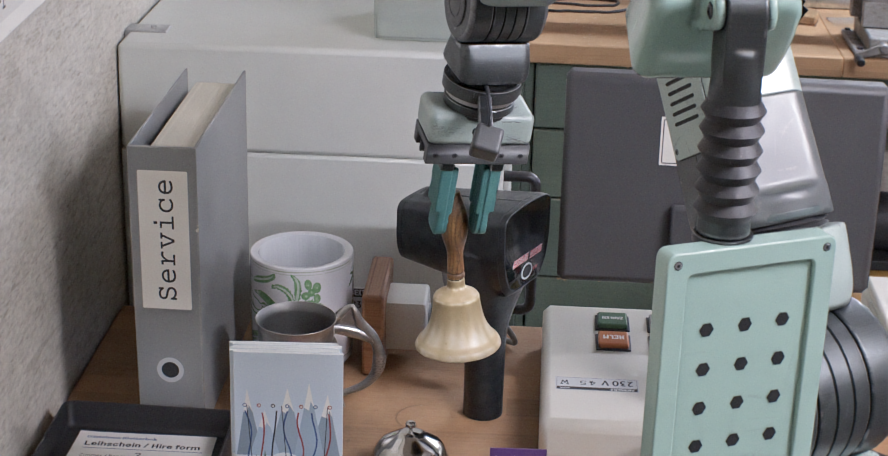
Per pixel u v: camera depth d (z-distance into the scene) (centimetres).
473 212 154.4
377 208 203.9
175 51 198.4
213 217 177.3
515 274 172.1
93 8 188.6
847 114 160.8
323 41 200.2
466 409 181.6
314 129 200.8
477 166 152.6
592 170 164.9
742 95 89.1
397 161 201.6
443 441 176.7
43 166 172.4
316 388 151.0
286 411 151.8
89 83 188.7
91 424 176.5
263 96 199.7
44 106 171.6
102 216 197.5
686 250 91.4
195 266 171.1
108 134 198.5
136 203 169.0
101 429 176.1
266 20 209.1
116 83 201.0
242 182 194.0
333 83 198.5
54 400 180.2
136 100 201.0
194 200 168.4
